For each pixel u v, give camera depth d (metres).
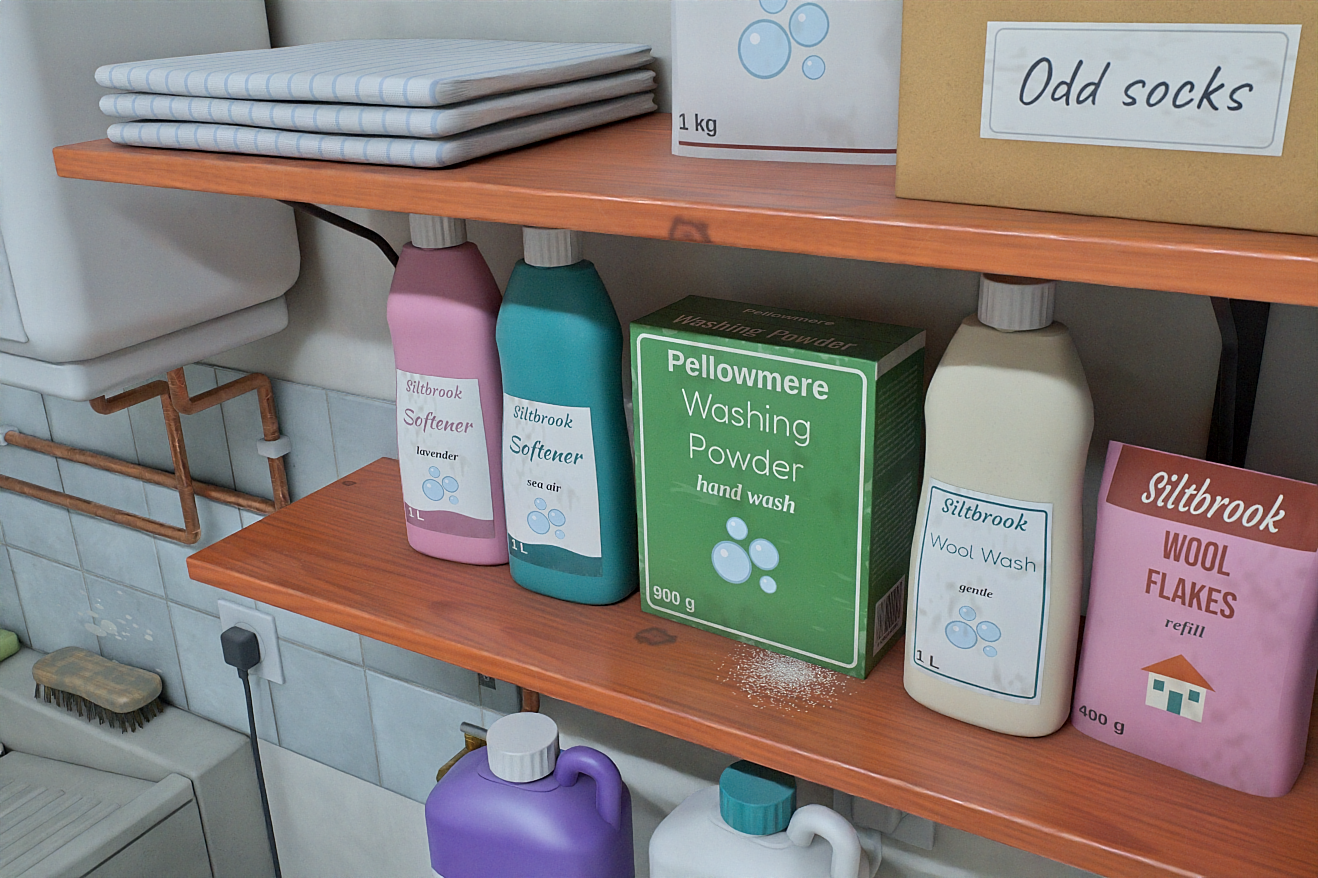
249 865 1.452
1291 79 0.466
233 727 1.427
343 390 1.148
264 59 0.810
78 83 0.866
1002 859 0.947
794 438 0.744
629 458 0.850
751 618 0.810
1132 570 0.666
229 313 1.041
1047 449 0.649
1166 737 0.682
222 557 0.962
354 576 0.926
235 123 0.741
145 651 1.469
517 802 0.862
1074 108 0.515
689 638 0.830
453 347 0.870
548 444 0.835
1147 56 0.492
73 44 0.858
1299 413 0.731
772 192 0.596
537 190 0.625
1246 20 0.469
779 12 0.643
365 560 0.950
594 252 0.950
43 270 0.879
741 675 0.786
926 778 0.686
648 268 0.930
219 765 1.385
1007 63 0.524
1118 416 0.786
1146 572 0.661
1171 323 0.751
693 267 0.910
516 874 0.861
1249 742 0.654
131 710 1.417
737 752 0.737
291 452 1.207
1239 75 0.476
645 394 0.798
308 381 1.168
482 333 0.866
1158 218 0.510
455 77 0.673
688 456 0.794
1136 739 0.695
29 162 0.852
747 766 0.833
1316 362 0.717
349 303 1.105
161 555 1.383
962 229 0.519
